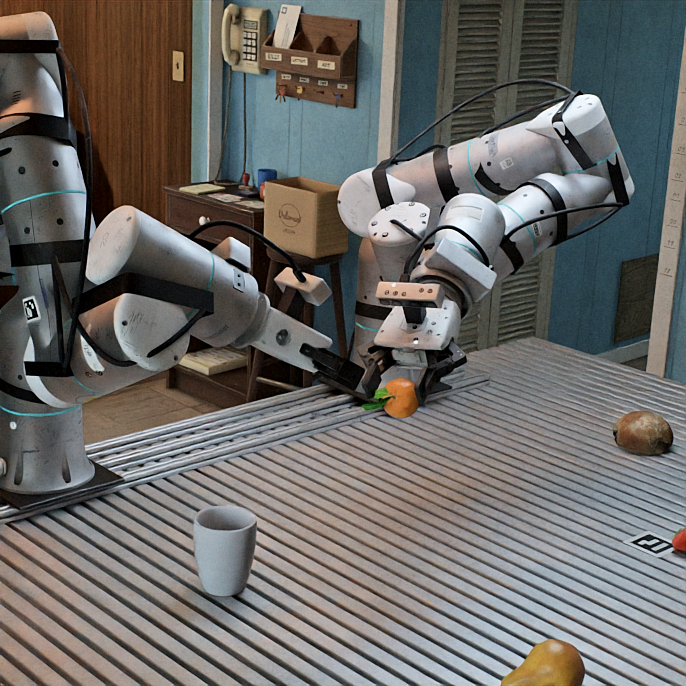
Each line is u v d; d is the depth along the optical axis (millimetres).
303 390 2546
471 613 1796
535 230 2113
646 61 5460
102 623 1722
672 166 3780
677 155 3762
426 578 1877
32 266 1568
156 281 1516
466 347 5128
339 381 1713
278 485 2167
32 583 1816
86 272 1546
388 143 4586
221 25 5075
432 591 1846
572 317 5547
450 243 1887
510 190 2297
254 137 5122
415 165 2342
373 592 1842
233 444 2274
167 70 5453
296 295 1674
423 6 4524
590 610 1809
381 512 2087
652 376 2778
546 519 2088
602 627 1766
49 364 1559
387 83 4540
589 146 2166
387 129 4578
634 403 2620
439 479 2215
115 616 1748
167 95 5482
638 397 2650
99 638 1686
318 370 1762
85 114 1481
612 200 2204
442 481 2208
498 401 2592
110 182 5899
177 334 1507
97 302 1529
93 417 4969
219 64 5113
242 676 1615
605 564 1942
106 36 5728
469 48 4730
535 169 2239
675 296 3861
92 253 1549
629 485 2232
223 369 5180
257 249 4773
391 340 1829
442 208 2045
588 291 5579
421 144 4682
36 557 1889
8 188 1581
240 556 1778
